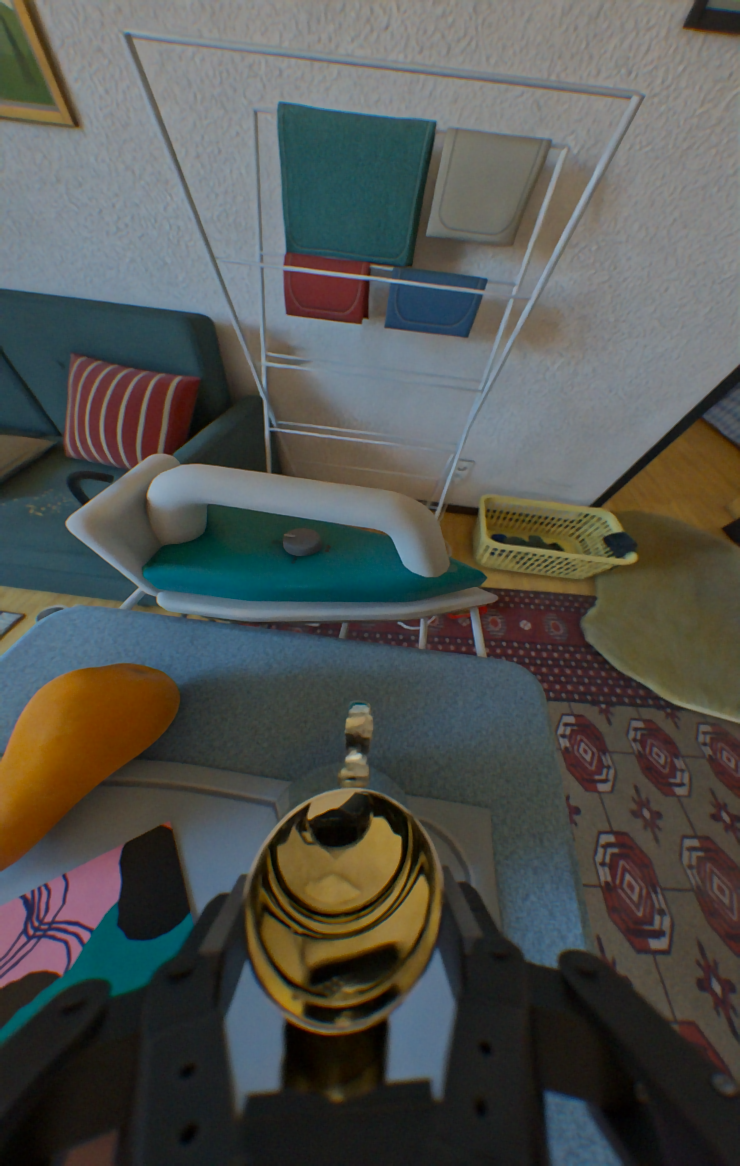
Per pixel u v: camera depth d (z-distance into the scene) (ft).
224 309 3.336
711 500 6.624
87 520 0.614
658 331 3.074
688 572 4.907
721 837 2.741
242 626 0.854
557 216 2.519
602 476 4.598
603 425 3.943
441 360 3.518
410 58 2.021
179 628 0.827
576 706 3.414
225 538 0.830
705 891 2.499
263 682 0.751
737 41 1.859
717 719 3.446
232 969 0.290
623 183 2.344
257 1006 0.446
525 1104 0.164
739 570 5.073
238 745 0.660
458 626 3.974
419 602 0.906
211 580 0.755
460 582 0.841
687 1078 0.185
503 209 2.311
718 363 3.243
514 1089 0.170
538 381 3.590
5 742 0.630
